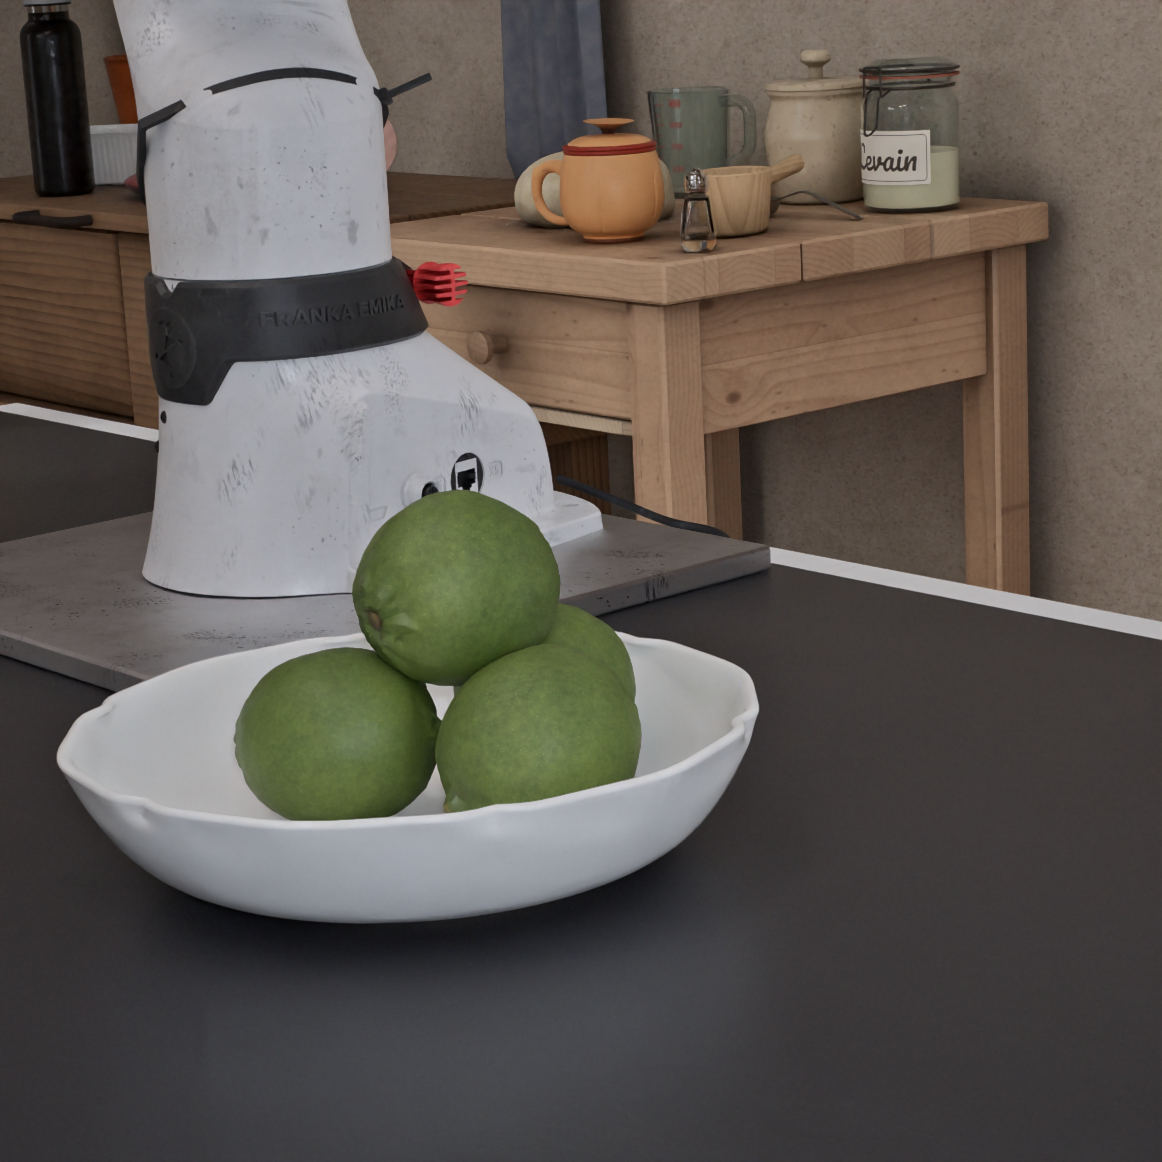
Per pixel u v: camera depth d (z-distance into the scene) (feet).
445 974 2.669
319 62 4.006
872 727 3.393
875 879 2.867
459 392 4.193
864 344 8.670
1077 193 8.994
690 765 2.752
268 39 4.018
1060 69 8.950
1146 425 8.953
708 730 3.077
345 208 4.008
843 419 10.023
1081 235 9.014
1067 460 9.242
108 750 3.039
